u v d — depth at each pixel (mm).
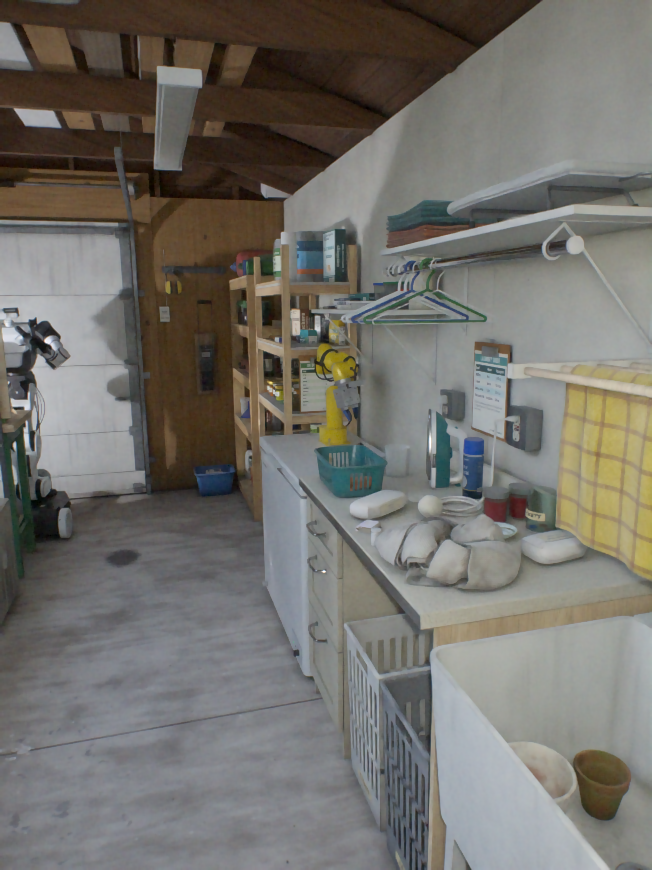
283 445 3052
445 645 1236
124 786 2022
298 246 3605
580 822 1220
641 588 1425
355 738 2017
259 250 4625
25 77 2602
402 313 2371
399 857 1683
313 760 2129
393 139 2816
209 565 3734
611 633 1330
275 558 3044
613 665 1342
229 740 2231
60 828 1862
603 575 1451
